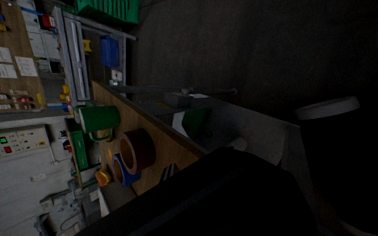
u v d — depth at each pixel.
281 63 0.690
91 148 2.860
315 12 0.576
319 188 0.671
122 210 0.057
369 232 0.446
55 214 2.845
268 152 0.639
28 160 2.147
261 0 0.703
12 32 1.257
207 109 0.788
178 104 0.433
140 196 0.060
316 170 0.667
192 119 0.958
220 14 0.871
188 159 0.205
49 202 2.508
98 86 0.517
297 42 0.633
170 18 1.197
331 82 0.579
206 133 0.807
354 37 0.516
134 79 1.918
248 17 0.760
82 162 2.268
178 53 1.203
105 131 0.445
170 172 0.101
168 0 1.176
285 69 0.683
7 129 1.813
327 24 0.559
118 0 1.338
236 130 0.736
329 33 0.559
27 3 3.457
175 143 0.222
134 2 1.476
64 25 1.141
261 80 0.769
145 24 1.487
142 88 0.731
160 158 0.267
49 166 2.404
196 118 0.840
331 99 0.569
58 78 4.490
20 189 2.221
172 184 0.055
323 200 0.668
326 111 0.476
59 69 4.419
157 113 0.354
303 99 0.654
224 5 0.843
